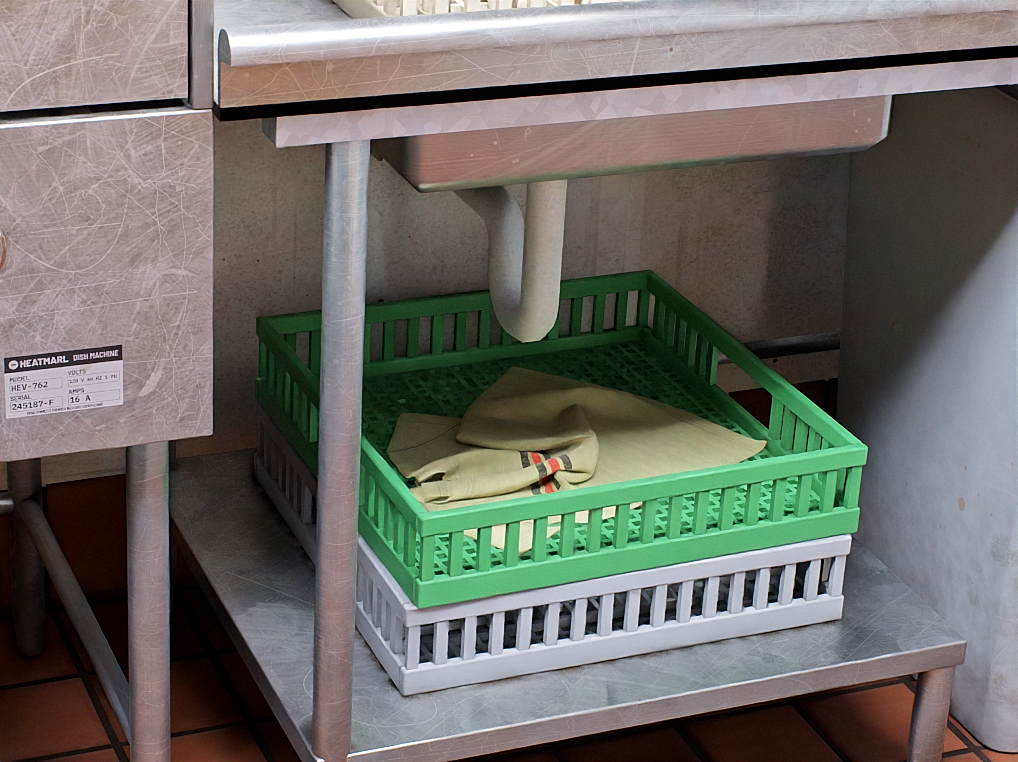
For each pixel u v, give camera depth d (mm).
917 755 2632
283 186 2846
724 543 2496
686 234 3095
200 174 2008
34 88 1926
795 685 2506
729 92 2169
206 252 2040
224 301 2878
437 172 2176
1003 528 2637
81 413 2057
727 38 2139
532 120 2103
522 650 2452
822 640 2560
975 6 2191
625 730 2750
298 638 2507
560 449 2653
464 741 2367
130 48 1943
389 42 1981
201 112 1986
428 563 2356
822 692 2844
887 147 2736
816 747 2737
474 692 2432
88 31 1924
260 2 2255
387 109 2044
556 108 2107
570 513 2401
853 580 2681
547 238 2527
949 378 2692
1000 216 2544
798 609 2570
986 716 2736
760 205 3120
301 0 2268
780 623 2569
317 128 2026
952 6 2181
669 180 3051
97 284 2013
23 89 1923
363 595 2501
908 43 2216
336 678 2272
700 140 2270
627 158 2247
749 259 3149
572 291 2885
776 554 2527
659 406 2778
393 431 2692
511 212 2628
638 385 2837
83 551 2935
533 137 2199
